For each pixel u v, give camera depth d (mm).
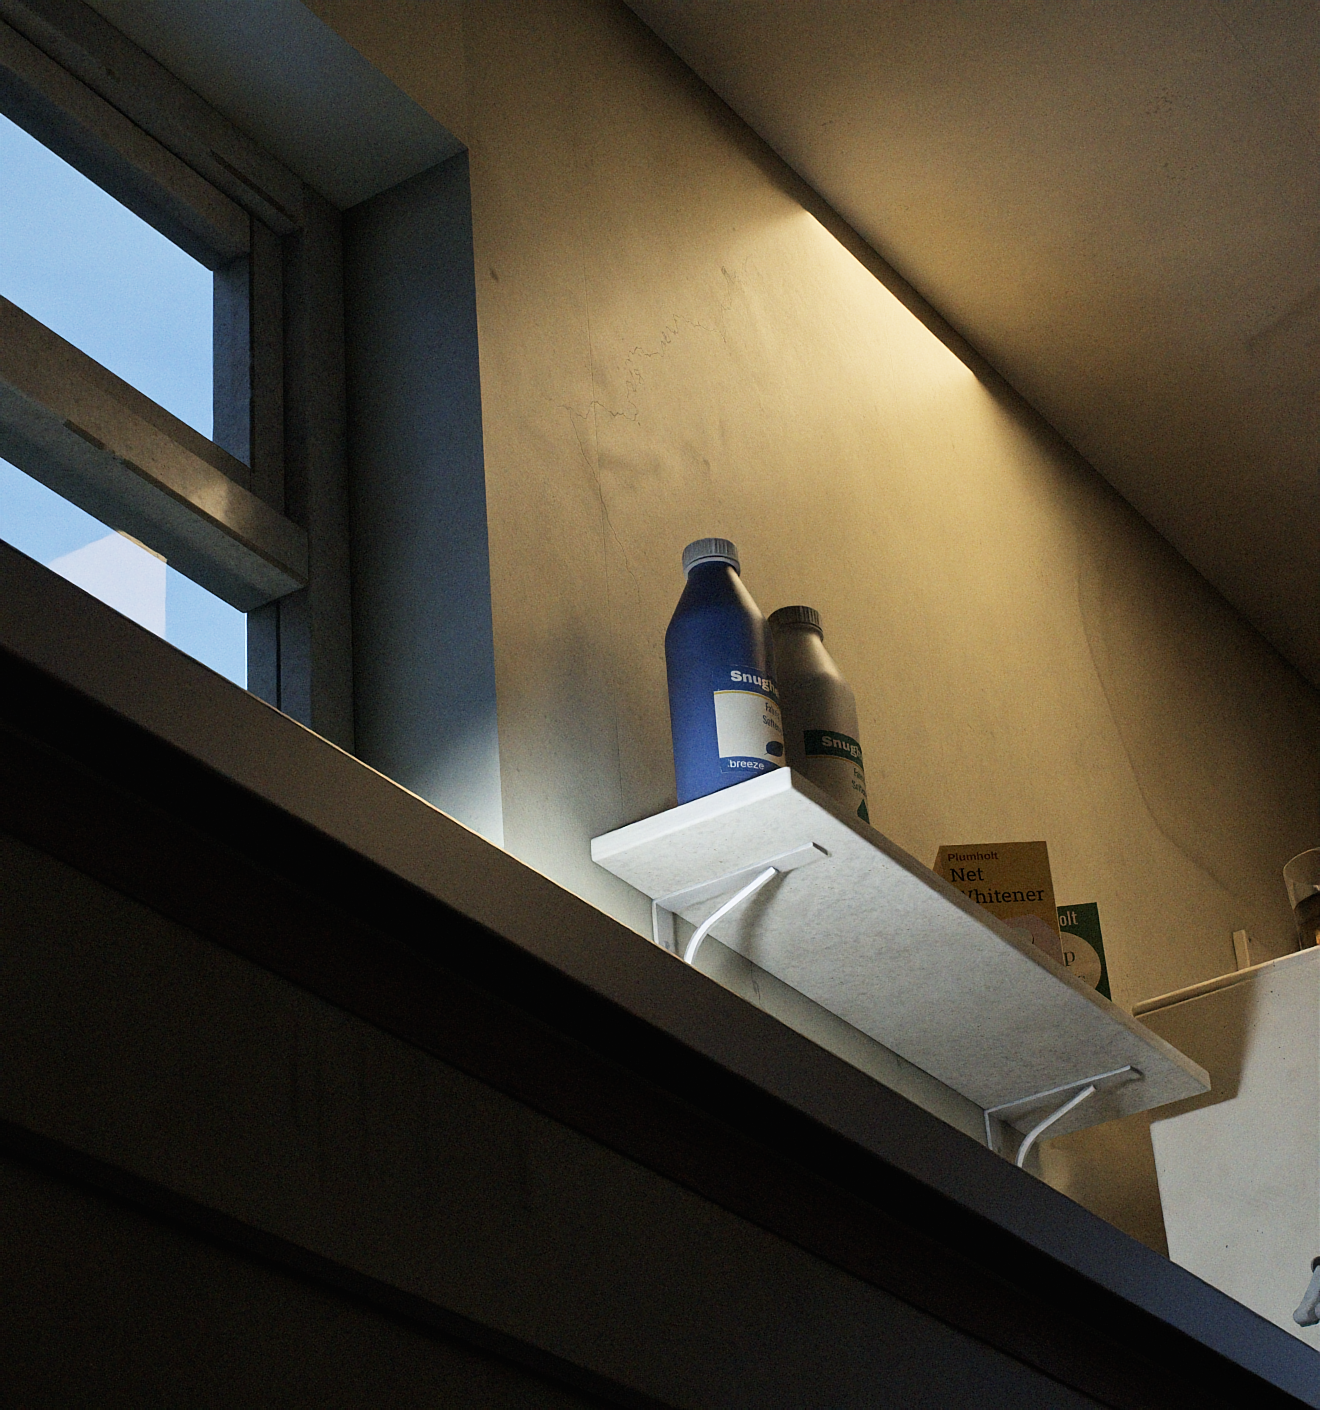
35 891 995
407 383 2502
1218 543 3790
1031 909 2699
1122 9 2991
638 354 2713
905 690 2958
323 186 2602
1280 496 3712
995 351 3438
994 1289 1479
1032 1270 1587
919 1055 2685
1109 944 3181
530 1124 1192
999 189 3206
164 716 1031
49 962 989
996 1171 1455
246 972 1074
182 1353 988
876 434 3110
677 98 2972
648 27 2970
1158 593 3683
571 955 1198
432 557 2410
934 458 3221
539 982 1265
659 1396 1205
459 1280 1119
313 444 2467
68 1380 940
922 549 3111
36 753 1014
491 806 2276
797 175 3164
